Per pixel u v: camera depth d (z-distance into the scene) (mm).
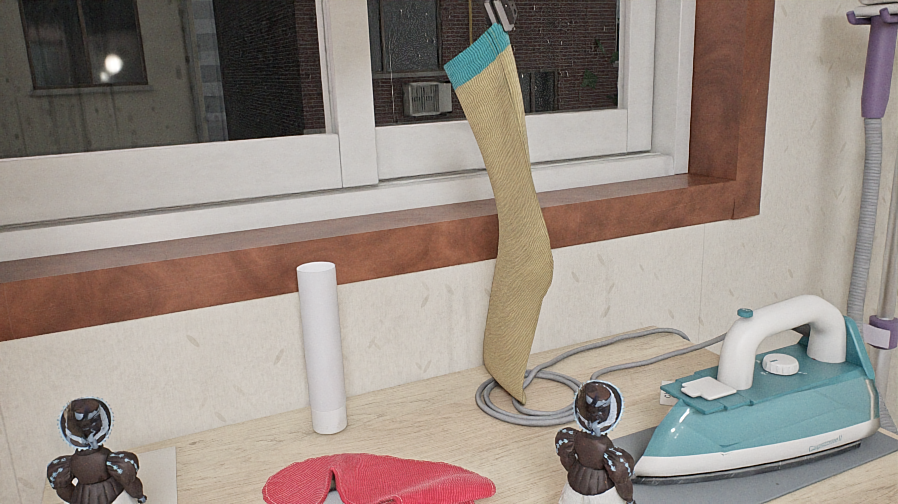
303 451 746
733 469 665
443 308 910
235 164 869
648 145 1175
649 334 1011
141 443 783
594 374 883
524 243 736
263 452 747
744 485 652
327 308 741
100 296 726
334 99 910
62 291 710
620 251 1013
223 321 793
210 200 865
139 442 782
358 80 910
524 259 743
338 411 774
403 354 899
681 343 984
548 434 760
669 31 1107
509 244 763
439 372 928
